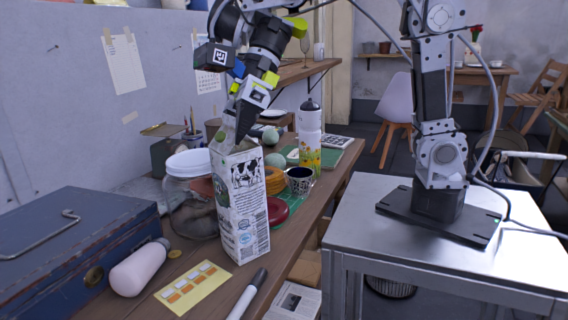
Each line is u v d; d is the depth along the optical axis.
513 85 3.460
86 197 0.649
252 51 0.537
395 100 2.602
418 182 0.636
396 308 1.427
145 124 0.984
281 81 1.611
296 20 0.557
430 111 0.558
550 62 3.155
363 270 0.584
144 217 0.602
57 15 0.729
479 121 3.696
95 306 0.509
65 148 0.775
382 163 2.801
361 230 0.619
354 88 4.100
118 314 0.493
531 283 0.486
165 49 1.025
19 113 0.683
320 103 2.961
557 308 0.484
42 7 0.701
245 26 0.534
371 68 3.941
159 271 0.577
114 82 0.873
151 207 0.616
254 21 0.571
